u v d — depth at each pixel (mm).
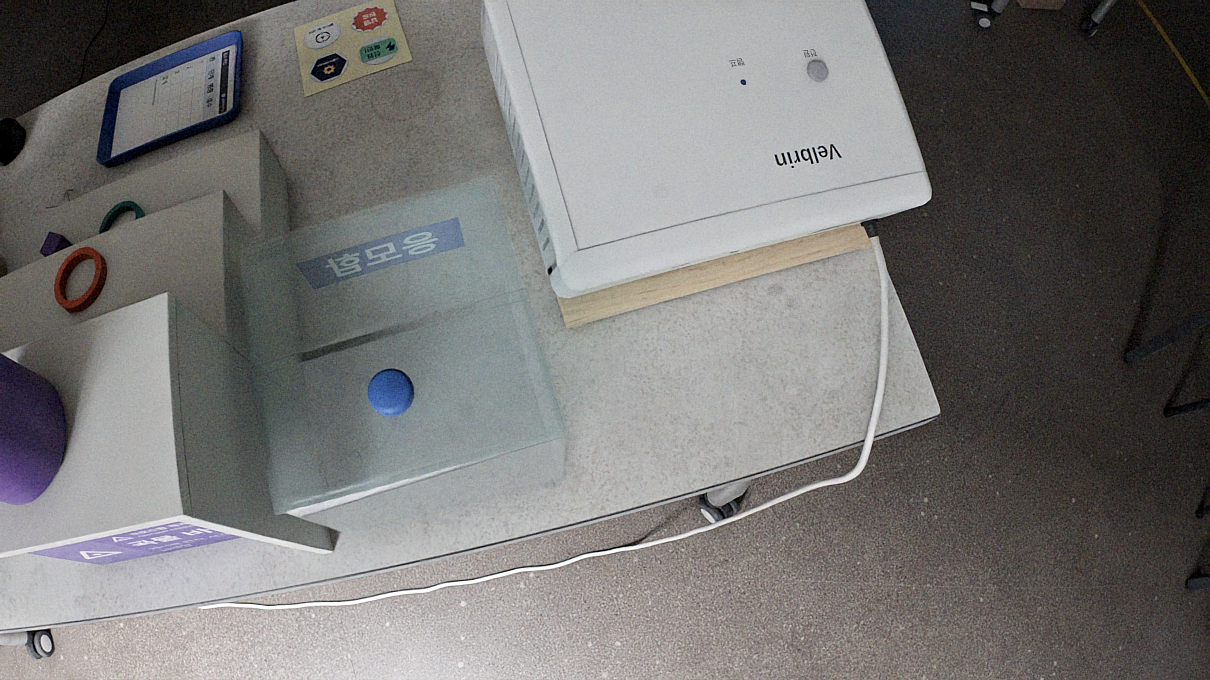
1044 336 1371
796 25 450
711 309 549
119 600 448
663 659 1137
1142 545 1232
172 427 273
